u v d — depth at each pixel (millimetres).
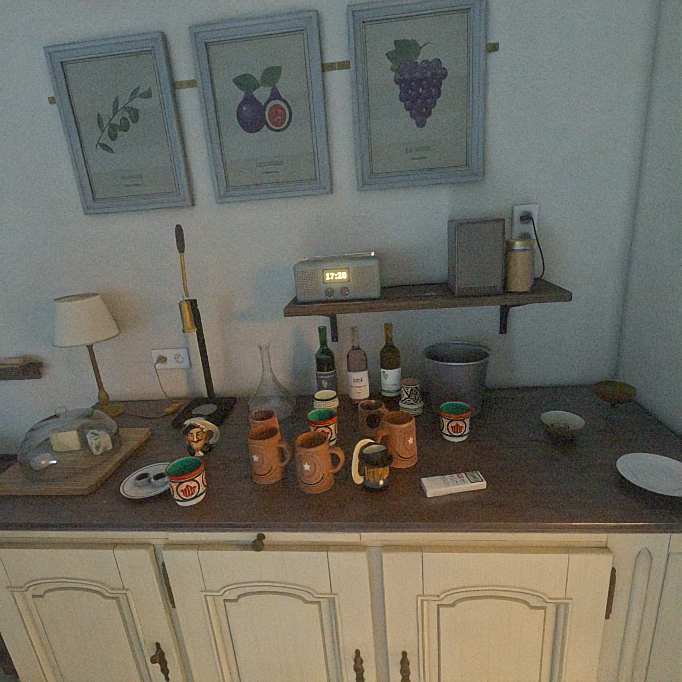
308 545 1021
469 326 1559
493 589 982
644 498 972
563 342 1544
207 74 1370
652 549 940
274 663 1131
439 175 1395
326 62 1347
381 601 1057
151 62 1383
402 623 1042
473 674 1075
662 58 1222
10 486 1183
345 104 1378
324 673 1128
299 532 986
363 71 1325
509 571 965
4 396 1842
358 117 1359
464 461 1163
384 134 1382
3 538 1113
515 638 1027
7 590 1130
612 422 1295
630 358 1456
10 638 1194
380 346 1614
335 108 1384
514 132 1357
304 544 1026
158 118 1432
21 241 1623
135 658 1185
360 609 1041
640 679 1054
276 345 1652
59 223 1587
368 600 1030
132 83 1407
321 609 1070
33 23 1393
